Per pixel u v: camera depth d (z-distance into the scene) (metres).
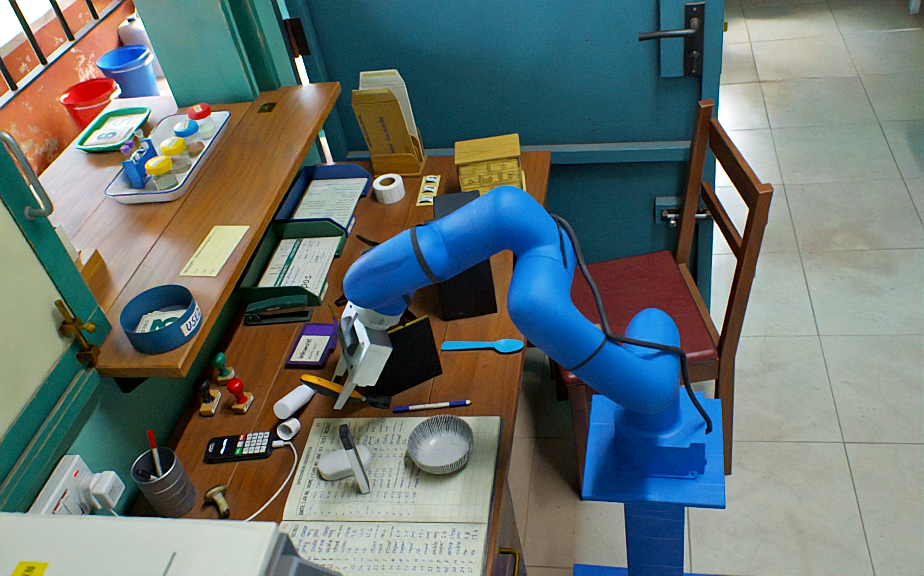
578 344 1.065
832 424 2.224
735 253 1.822
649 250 2.336
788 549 1.973
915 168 3.014
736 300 1.763
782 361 2.418
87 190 1.679
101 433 1.338
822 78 3.597
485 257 1.141
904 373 2.316
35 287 1.156
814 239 2.804
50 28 4.135
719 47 1.877
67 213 1.621
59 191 1.694
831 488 2.078
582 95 2.062
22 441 1.121
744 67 3.778
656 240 2.309
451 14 1.989
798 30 3.970
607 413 1.434
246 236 1.461
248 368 1.604
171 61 1.834
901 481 2.063
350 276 1.180
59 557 0.678
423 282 1.138
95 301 1.274
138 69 4.329
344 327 1.291
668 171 2.156
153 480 1.297
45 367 1.172
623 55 1.972
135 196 1.586
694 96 2.006
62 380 1.200
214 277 1.382
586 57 1.994
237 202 1.553
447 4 1.974
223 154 1.705
